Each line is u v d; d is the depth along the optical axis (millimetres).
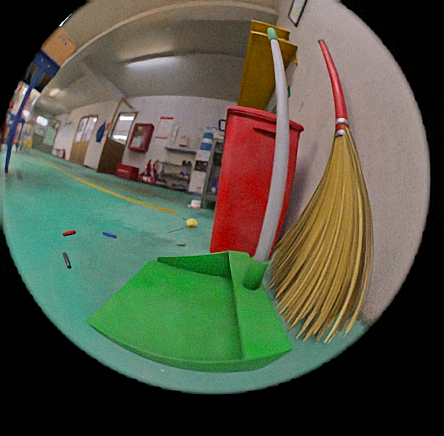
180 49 1684
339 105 179
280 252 280
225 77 2397
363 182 118
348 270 84
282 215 390
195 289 215
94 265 167
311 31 246
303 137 516
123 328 65
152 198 1254
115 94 2870
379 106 98
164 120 3284
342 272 91
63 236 176
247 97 1196
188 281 238
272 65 704
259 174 397
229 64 1991
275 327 67
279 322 74
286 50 518
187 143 3191
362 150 188
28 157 592
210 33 1290
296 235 247
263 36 469
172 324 109
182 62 2049
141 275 211
